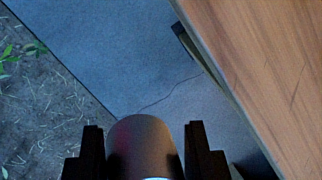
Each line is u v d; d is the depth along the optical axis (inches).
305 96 13.05
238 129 63.35
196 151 6.41
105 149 7.84
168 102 55.41
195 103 57.26
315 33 11.73
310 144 14.55
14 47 43.75
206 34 10.40
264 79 11.99
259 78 11.90
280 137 13.72
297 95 12.89
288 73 12.22
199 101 57.32
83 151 6.45
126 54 49.05
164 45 50.28
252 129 13.42
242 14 10.46
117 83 50.83
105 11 45.16
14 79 45.72
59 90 48.52
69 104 50.06
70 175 6.48
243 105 12.27
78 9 43.94
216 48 10.75
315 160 15.20
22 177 53.51
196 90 56.03
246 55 11.25
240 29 10.70
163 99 54.82
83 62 47.58
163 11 47.71
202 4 9.89
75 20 44.49
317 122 14.00
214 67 11.33
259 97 12.33
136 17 46.89
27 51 44.50
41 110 49.11
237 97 12.02
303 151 14.62
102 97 51.16
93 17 45.04
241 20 10.55
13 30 42.73
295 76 12.39
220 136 62.75
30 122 49.45
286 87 12.51
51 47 45.18
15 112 47.98
